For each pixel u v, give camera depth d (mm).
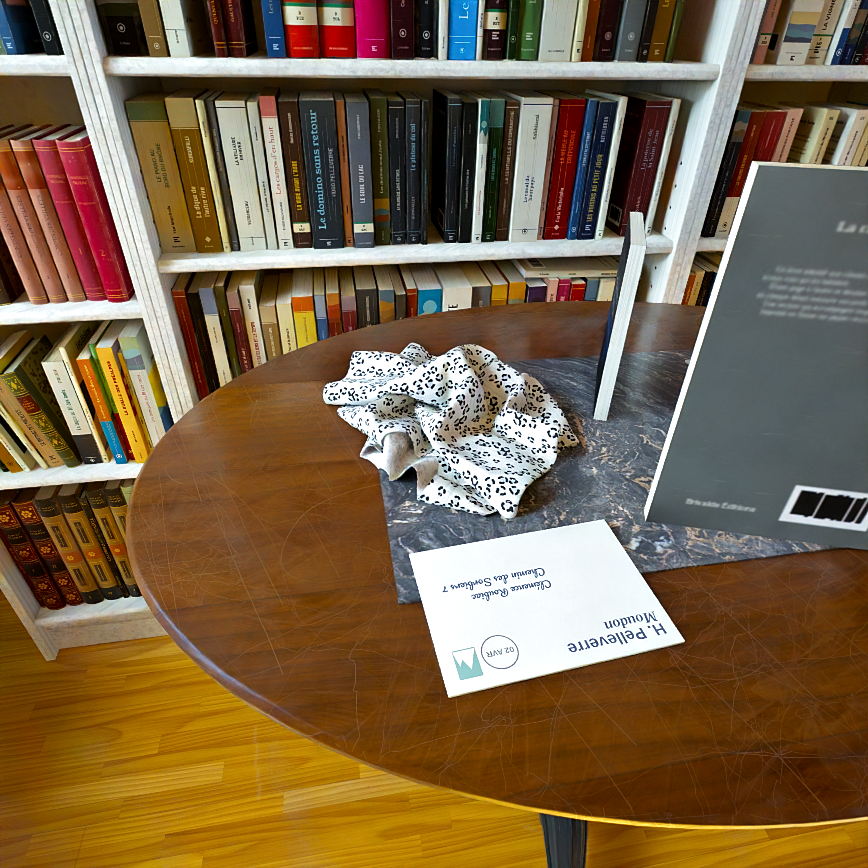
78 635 1196
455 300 914
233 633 382
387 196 818
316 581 419
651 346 736
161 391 964
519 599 404
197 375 918
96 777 1011
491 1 702
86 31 628
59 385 890
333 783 1010
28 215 750
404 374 572
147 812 968
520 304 839
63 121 892
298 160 772
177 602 402
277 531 459
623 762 320
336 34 693
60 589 1131
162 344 845
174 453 539
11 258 824
